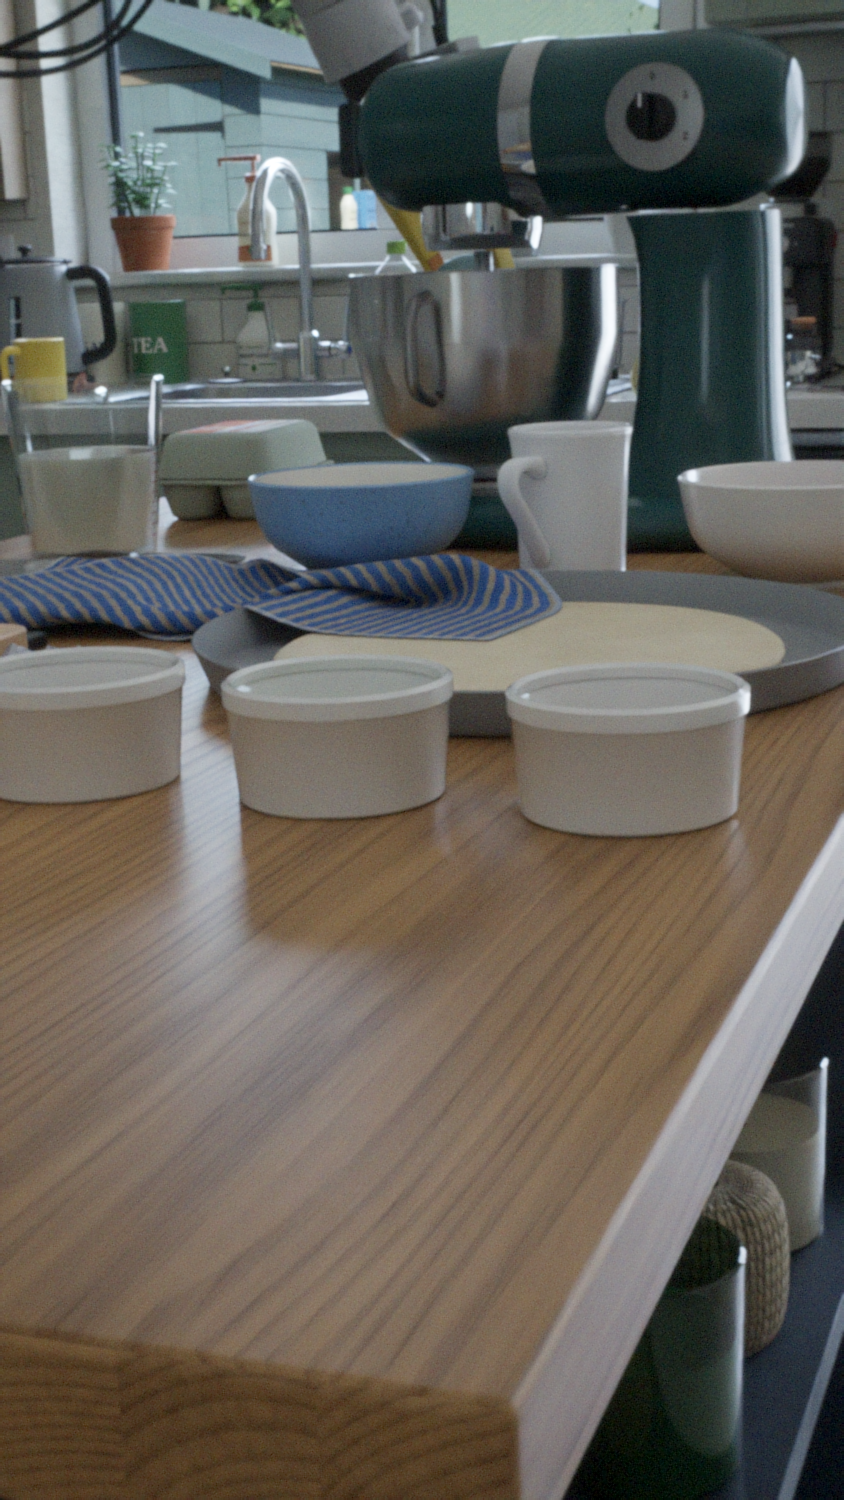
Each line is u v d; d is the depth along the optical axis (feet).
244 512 5.521
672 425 4.763
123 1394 1.340
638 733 2.390
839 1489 3.705
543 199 4.841
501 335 4.792
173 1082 1.763
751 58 4.576
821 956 2.345
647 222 4.697
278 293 11.926
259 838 2.496
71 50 4.851
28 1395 1.367
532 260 11.328
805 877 2.266
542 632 3.547
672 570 4.422
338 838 2.483
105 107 12.461
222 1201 1.536
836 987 3.492
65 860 2.435
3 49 4.783
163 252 12.188
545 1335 1.333
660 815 2.427
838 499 3.920
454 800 2.635
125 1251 1.464
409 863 2.370
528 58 4.765
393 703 2.530
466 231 4.918
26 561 4.500
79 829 2.567
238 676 2.690
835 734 2.907
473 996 1.939
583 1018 1.873
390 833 2.496
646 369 4.801
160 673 2.711
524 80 4.740
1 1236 1.494
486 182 4.851
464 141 4.817
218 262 12.424
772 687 3.032
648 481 4.785
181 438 5.531
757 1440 2.791
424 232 5.015
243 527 5.407
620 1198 1.519
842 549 3.972
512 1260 1.430
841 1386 3.658
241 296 12.005
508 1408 1.255
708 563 4.499
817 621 3.618
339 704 2.510
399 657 2.762
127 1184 1.571
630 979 1.968
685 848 2.387
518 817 2.544
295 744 2.537
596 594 3.957
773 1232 2.964
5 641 3.557
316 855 2.416
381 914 2.190
